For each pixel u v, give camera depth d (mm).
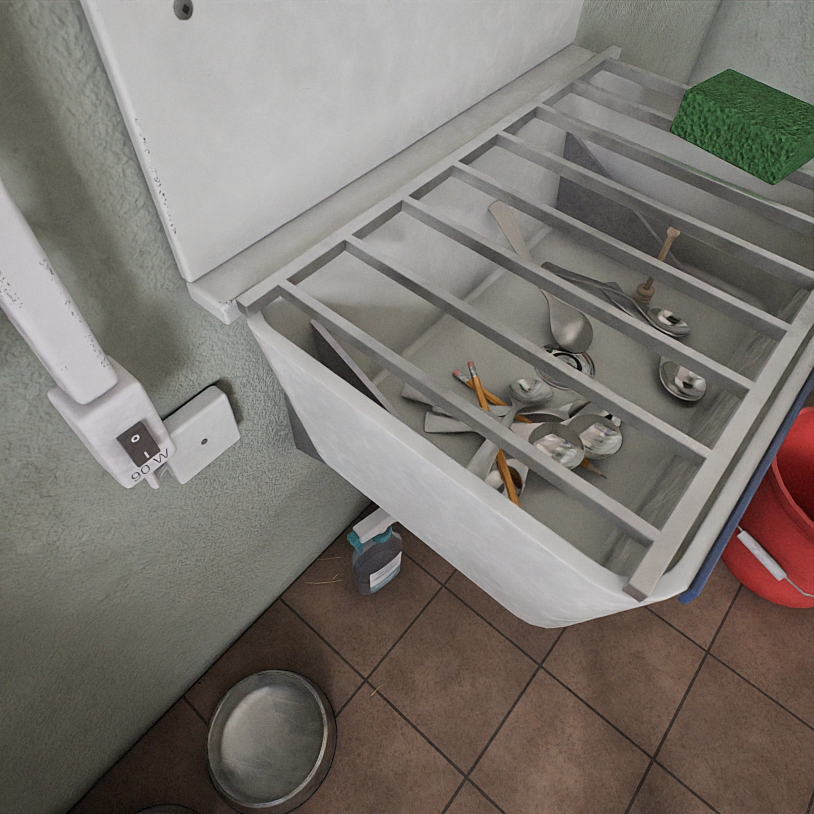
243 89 381
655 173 705
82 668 646
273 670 880
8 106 300
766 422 383
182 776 847
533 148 535
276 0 364
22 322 288
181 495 609
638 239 718
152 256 418
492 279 713
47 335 300
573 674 945
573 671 947
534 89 629
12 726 605
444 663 947
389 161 542
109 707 746
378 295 554
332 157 480
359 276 519
